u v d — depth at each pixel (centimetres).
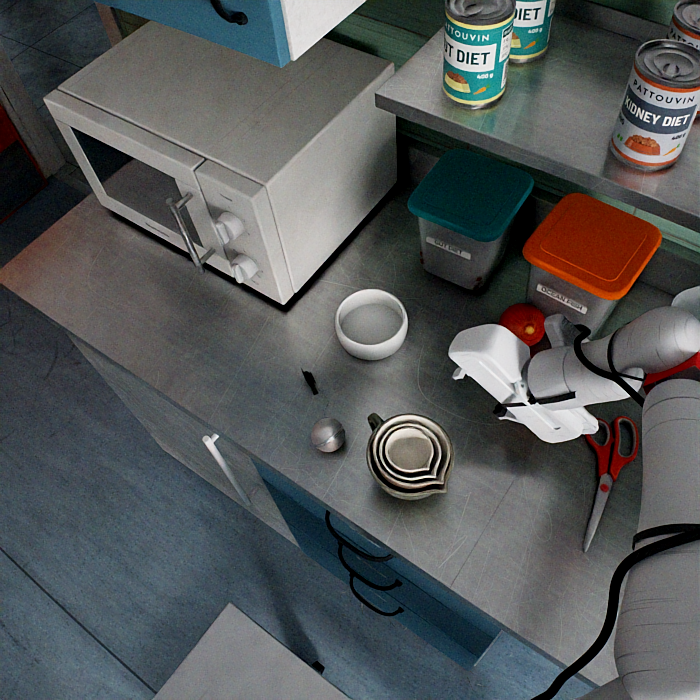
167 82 103.8
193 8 72.7
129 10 80.2
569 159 69.4
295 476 93.9
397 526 88.9
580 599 82.1
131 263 118.9
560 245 92.2
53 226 125.7
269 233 95.4
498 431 95.5
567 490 90.0
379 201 123.2
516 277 110.9
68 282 117.5
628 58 78.4
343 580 157.5
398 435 88.1
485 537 87.3
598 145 70.2
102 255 120.5
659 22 77.5
